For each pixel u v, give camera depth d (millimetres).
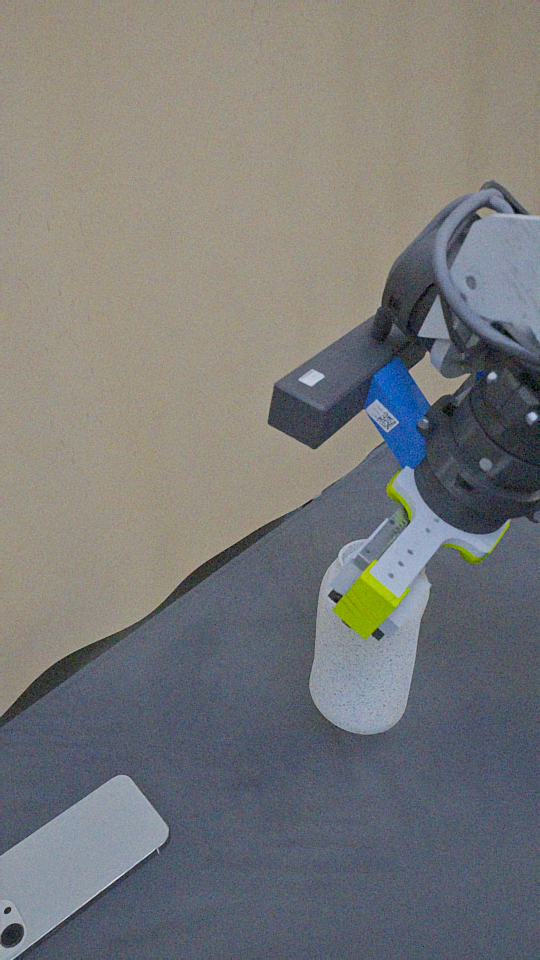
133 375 632
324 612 469
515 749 558
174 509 723
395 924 464
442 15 777
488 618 673
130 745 597
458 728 579
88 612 682
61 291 551
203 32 579
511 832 505
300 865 501
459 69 823
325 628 470
